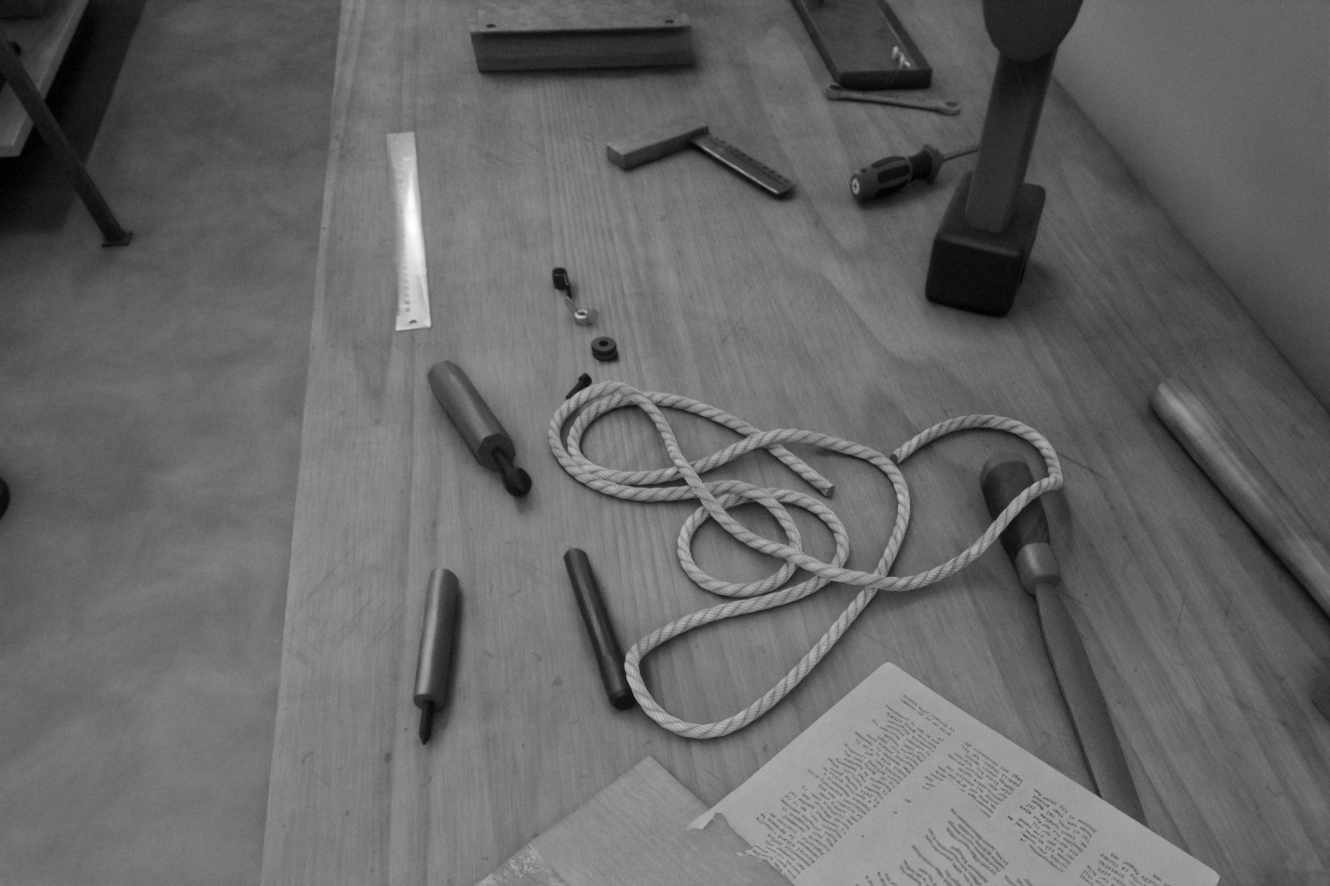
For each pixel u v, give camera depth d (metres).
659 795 0.405
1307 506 0.536
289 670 0.438
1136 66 0.723
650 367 0.577
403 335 0.582
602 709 0.434
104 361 1.982
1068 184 0.729
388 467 0.516
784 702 0.442
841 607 0.476
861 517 0.513
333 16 2.968
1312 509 0.535
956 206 0.601
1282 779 0.432
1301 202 0.584
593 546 0.491
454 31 0.825
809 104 0.782
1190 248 0.686
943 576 0.481
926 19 0.891
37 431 1.854
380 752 0.416
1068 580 0.495
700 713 0.436
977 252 0.588
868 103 0.788
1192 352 0.614
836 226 0.678
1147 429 0.568
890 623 0.472
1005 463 0.499
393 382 0.556
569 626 0.461
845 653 0.460
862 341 0.602
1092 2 0.765
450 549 0.485
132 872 1.356
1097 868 0.400
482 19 0.764
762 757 0.424
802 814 0.408
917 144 0.753
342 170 0.686
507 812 0.402
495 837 0.396
